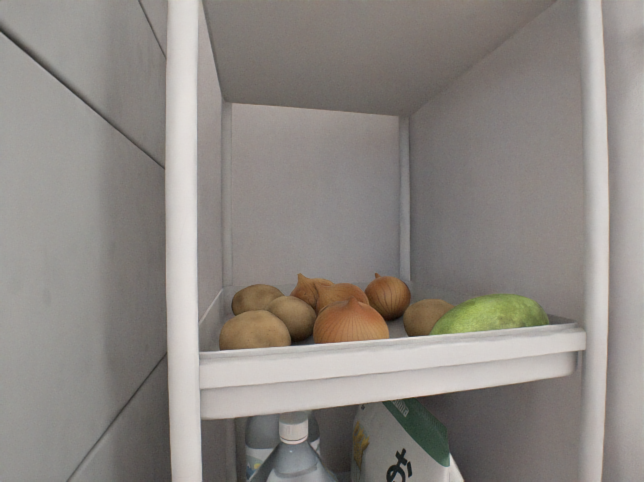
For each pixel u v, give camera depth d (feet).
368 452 1.474
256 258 2.161
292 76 1.552
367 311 1.047
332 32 1.219
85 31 0.935
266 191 2.172
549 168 1.244
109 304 1.117
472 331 0.919
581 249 1.120
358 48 1.324
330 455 2.276
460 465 1.793
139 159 1.429
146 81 1.510
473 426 1.690
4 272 0.628
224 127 1.861
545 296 1.267
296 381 0.775
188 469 0.661
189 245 0.667
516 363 0.907
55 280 0.802
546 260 1.263
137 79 1.389
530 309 0.995
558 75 1.192
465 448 1.752
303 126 2.222
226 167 1.864
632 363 0.954
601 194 0.892
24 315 0.684
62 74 0.828
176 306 0.656
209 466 2.101
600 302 0.895
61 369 0.818
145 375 1.478
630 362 0.960
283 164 2.195
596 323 0.899
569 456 1.151
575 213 1.141
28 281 0.700
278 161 2.187
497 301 0.996
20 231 0.676
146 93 1.513
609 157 1.020
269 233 2.178
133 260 1.354
